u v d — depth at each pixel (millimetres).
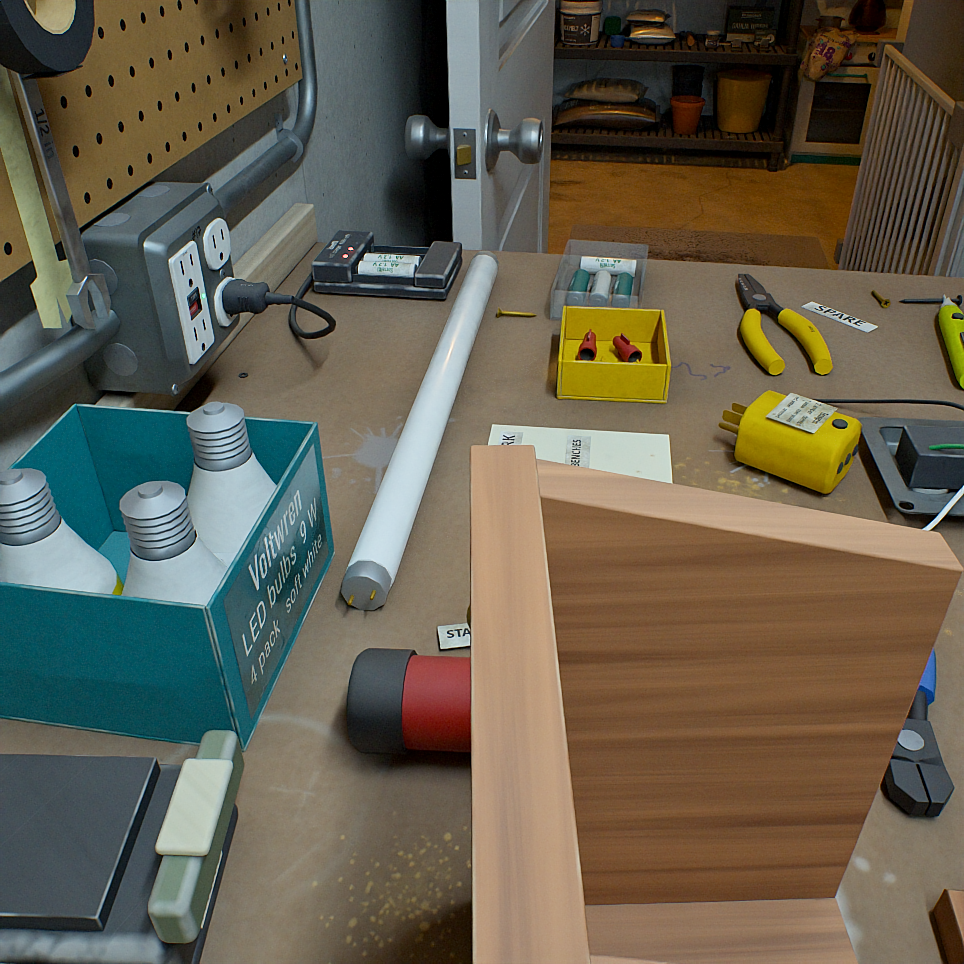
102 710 394
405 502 507
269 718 410
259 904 338
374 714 369
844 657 248
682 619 239
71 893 293
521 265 839
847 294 783
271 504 402
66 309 492
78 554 396
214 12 629
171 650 363
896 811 368
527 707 157
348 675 431
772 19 3933
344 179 1025
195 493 429
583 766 273
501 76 1131
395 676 373
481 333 725
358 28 1026
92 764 335
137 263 507
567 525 220
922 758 374
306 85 854
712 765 274
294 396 646
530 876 132
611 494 222
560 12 3925
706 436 599
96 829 313
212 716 384
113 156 523
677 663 248
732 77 4145
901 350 698
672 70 4289
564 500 216
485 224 1106
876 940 324
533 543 194
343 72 988
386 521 489
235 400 642
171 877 284
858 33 3903
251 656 392
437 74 1441
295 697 420
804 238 3369
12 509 367
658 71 4302
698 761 272
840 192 3823
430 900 339
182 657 365
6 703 403
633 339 703
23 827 313
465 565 496
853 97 4219
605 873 306
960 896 320
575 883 131
